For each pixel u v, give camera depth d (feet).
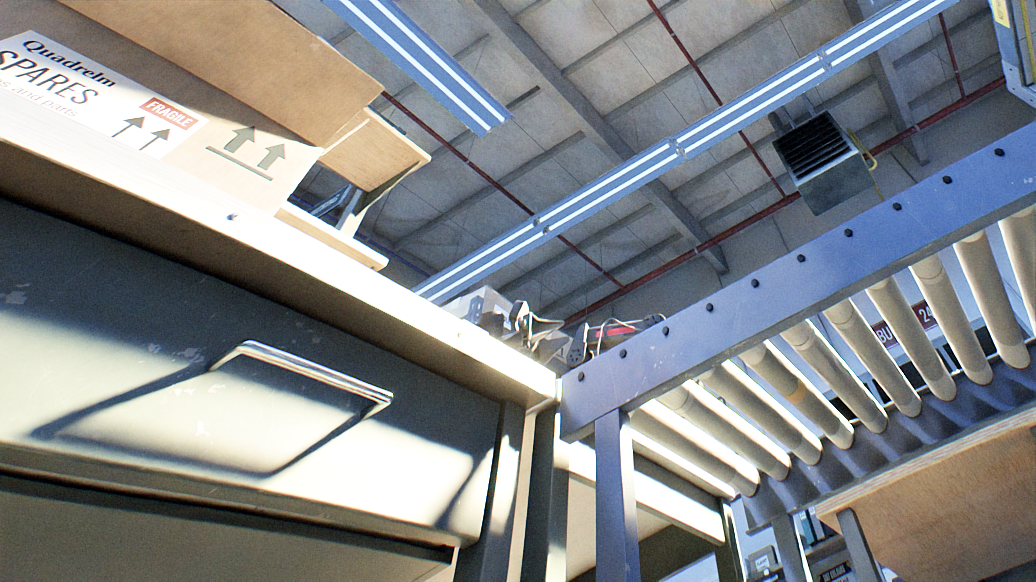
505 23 10.805
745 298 2.085
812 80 10.581
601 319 17.465
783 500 3.103
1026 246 2.235
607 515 1.769
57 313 1.220
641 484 2.565
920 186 2.042
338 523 1.563
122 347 1.272
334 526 1.566
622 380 2.106
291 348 1.559
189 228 1.416
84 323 1.244
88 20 1.651
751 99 10.411
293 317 1.607
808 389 2.639
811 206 11.471
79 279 1.274
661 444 2.538
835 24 13.292
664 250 16.711
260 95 1.911
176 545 1.359
